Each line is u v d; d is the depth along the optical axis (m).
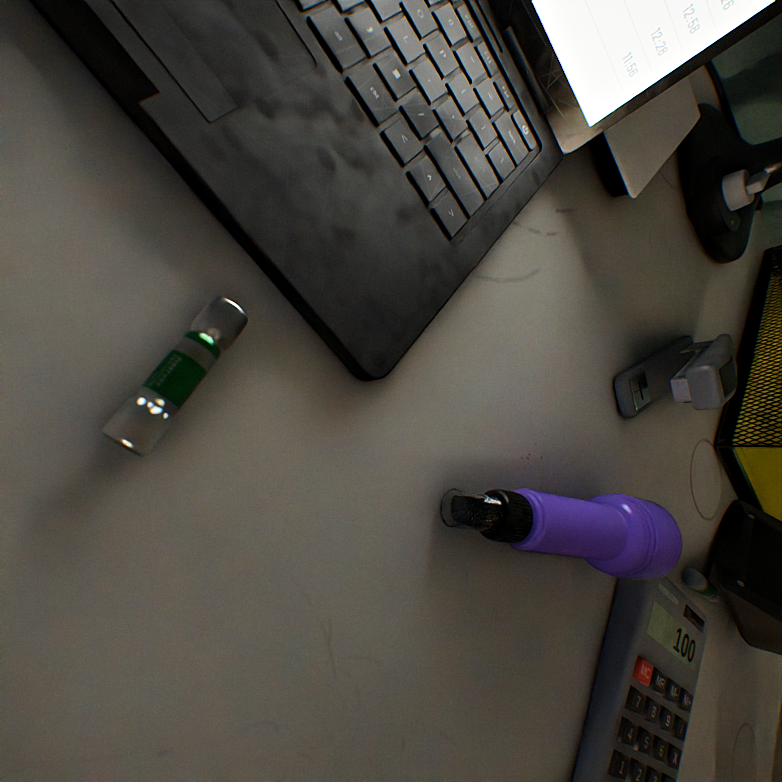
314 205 0.160
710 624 0.365
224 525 0.144
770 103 0.515
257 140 0.149
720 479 0.405
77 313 0.125
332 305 0.161
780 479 0.493
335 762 0.160
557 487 0.254
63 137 0.127
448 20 0.213
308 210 0.159
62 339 0.123
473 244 0.210
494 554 0.219
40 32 0.125
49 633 0.116
